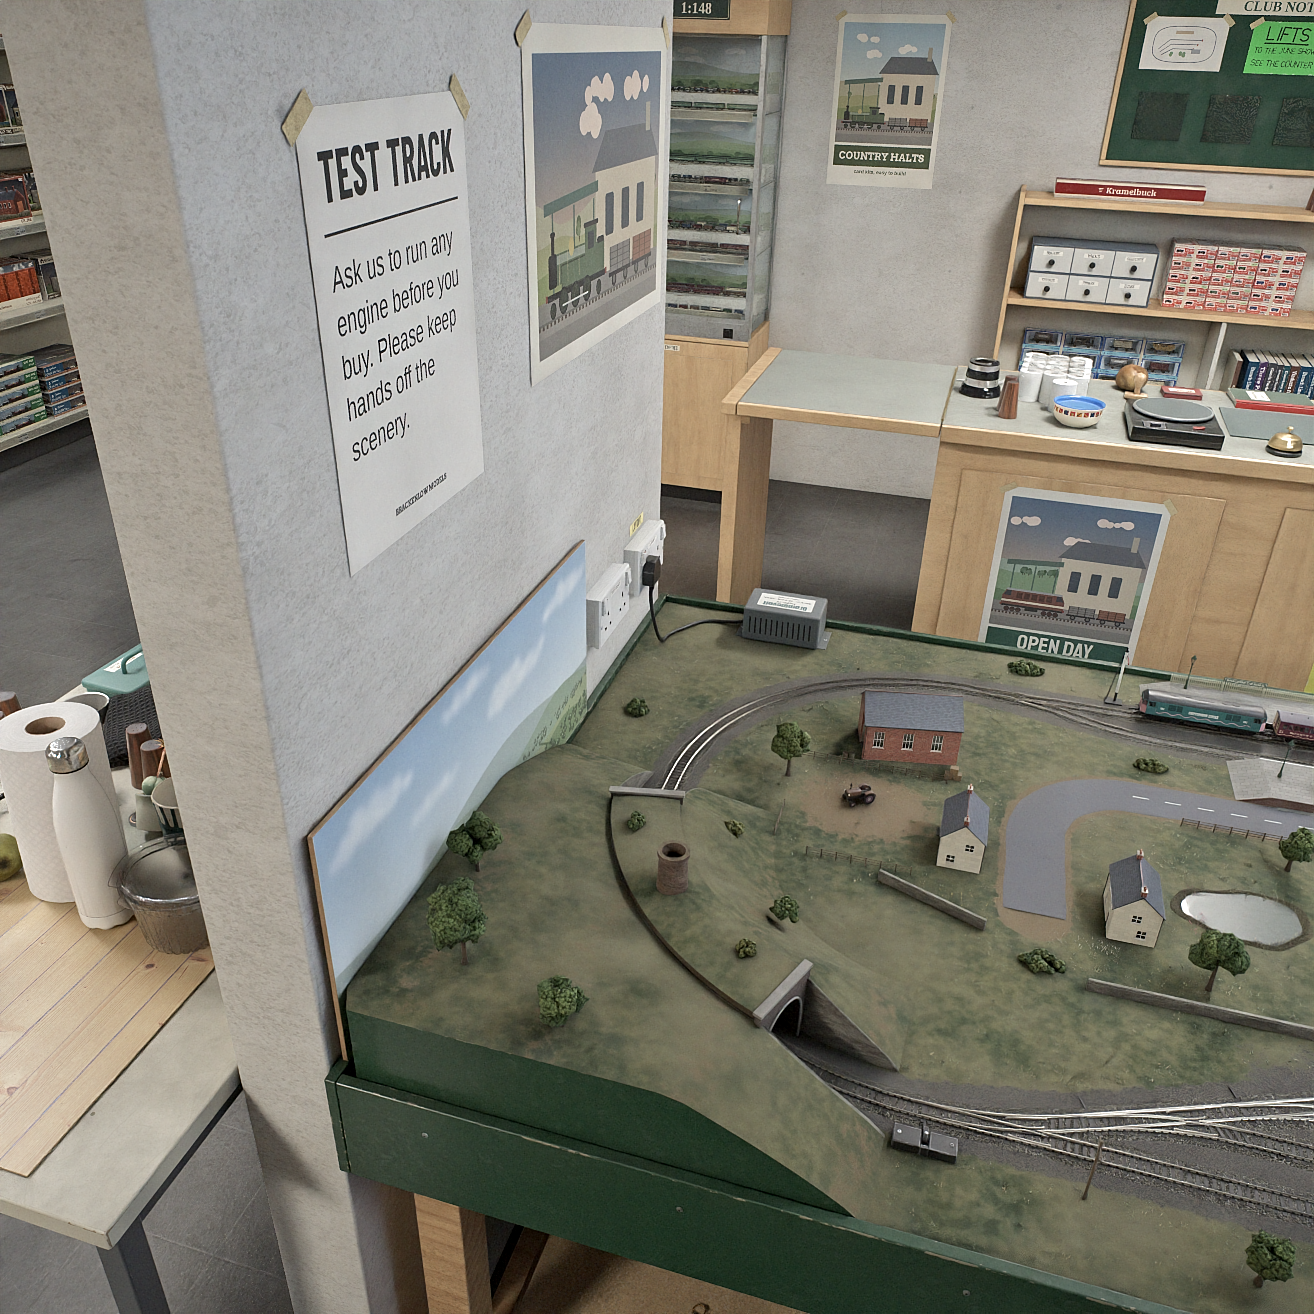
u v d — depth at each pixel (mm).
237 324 850
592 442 1675
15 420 5054
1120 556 3016
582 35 1388
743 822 1561
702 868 1386
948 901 1435
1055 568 3082
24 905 1463
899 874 1502
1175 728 1837
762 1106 1087
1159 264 4335
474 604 1356
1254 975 1356
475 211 1193
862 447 5017
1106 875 1512
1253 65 3961
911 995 1313
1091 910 1450
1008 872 1510
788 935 1338
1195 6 3932
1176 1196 1095
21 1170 1129
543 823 1414
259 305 871
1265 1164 1129
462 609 1325
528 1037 1109
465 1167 1175
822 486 5144
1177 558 2975
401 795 1217
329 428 993
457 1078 1133
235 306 844
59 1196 1109
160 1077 1236
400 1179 1220
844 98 4393
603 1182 1119
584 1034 1114
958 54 4216
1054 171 4302
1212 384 4476
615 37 1495
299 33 864
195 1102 1209
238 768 1014
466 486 1281
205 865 1091
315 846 1058
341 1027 1173
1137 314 4221
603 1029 1122
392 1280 1454
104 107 754
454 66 1101
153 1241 1909
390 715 1193
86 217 797
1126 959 1374
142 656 1987
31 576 4125
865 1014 1243
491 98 1186
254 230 851
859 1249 1053
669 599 2193
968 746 1776
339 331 981
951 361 4736
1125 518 2965
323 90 905
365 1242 1352
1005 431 2935
